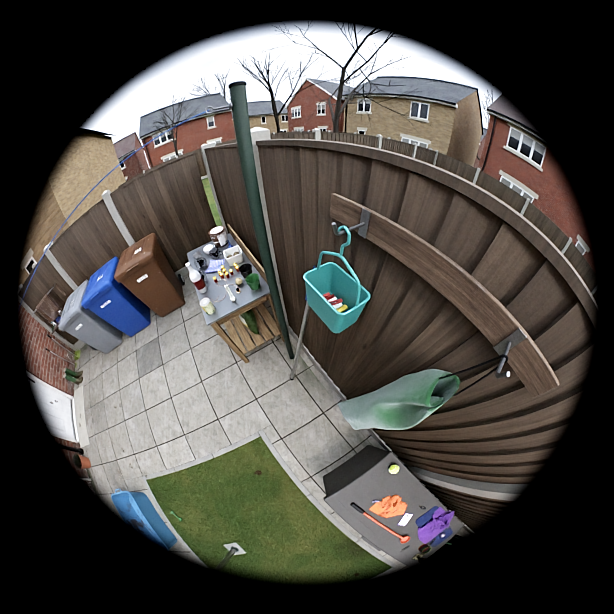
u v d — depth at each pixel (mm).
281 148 522
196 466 1105
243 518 806
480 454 318
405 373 592
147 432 1221
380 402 501
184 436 1286
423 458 707
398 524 471
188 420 1400
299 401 1589
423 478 735
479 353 295
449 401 427
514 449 188
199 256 1538
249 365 1809
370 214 348
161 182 1538
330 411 1521
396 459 801
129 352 1807
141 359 1766
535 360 140
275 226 927
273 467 1189
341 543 624
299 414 1512
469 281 231
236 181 1119
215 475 1079
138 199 1469
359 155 323
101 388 1396
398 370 618
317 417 1492
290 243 893
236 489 1013
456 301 270
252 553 498
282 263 1131
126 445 1034
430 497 562
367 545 568
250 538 644
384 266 450
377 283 506
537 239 114
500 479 202
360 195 399
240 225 1669
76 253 1136
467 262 259
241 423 1440
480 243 220
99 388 1386
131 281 1496
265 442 1338
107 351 1709
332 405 1557
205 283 1352
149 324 2072
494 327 212
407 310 454
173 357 1824
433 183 235
